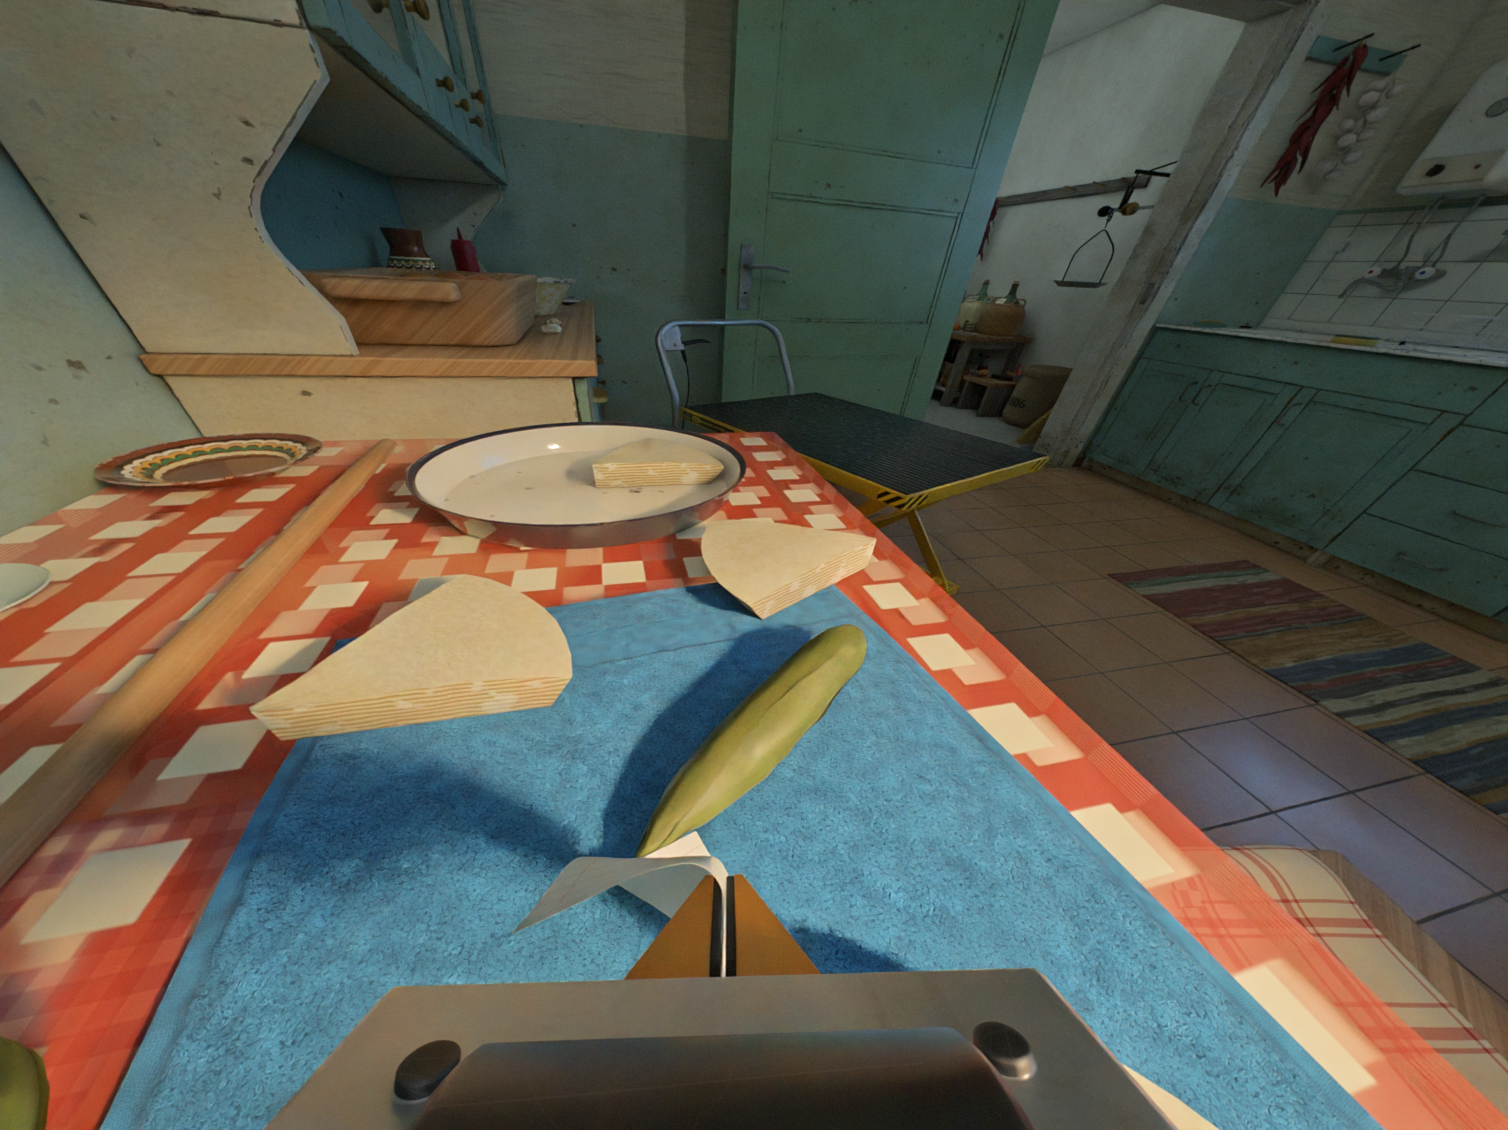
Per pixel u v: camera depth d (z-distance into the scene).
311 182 0.948
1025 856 0.215
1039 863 0.213
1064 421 2.605
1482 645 1.452
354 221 1.105
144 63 0.441
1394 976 0.403
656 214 1.570
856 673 0.309
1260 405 1.911
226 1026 0.156
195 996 0.162
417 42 0.707
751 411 1.292
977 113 1.506
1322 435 1.753
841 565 0.387
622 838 0.213
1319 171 1.868
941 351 2.005
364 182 1.179
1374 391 1.621
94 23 0.422
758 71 1.276
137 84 0.448
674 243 1.631
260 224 0.533
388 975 0.169
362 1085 0.055
